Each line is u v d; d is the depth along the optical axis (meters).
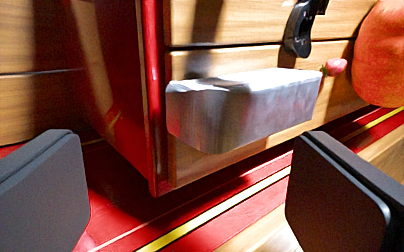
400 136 0.454
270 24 0.248
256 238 0.232
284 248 0.268
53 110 0.427
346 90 0.417
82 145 0.411
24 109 0.401
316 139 0.069
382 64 0.328
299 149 0.074
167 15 0.183
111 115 0.299
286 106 0.213
